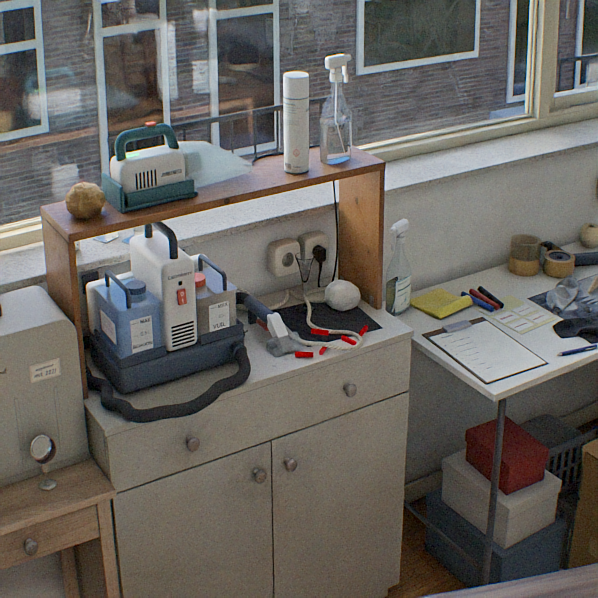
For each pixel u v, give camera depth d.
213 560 2.729
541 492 3.091
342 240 3.038
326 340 2.797
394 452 2.962
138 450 2.492
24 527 2.339
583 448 3.021
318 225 3.075
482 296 3.226
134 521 2.551
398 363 2.859
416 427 3.566
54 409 2.461
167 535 2.620
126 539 2.555
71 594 2.933
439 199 3.296
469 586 3.234
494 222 3.459
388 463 2.963
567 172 3.579
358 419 2.845
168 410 2.450
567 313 3.156
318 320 2.900
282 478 2.766
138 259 2.615
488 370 2.852
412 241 3.290
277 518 2.802
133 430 2.466
